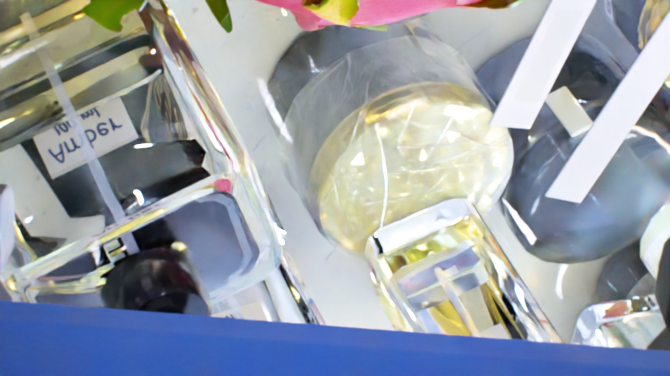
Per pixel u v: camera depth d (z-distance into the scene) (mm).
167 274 367
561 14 505
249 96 778
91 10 402
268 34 761
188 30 745
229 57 761
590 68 797
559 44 512
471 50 807
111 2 399
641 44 758
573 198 554
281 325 104
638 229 815
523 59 511
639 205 803
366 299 883
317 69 752
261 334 101
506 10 800
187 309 369
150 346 98
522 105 522
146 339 99
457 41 801
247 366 97
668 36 526
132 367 95
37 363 95
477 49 808
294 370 97
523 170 778
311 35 764
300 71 758
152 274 367
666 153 791
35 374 94
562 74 793
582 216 793
